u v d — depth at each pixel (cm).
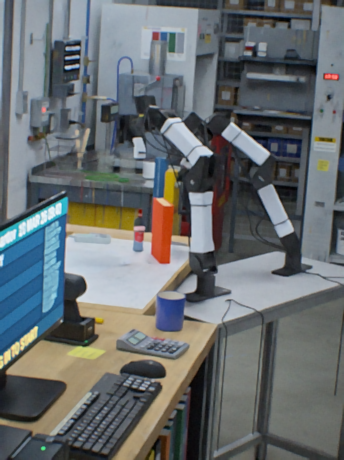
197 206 332.8
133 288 321.2
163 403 230.5
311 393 506.0
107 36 629.2
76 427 207.7
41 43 548.5
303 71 749.3
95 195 540.8
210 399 314.7
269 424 421.3
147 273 340.0
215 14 671.8
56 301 242.5
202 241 333.4
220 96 1009.6
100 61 633.3
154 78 595.9
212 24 665.0
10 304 211.8
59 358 255.0
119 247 373.3
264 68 754.8
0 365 209.6
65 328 265.0
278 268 376.8
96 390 229.7
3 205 287.6
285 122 759.5
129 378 237.3
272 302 336.0
